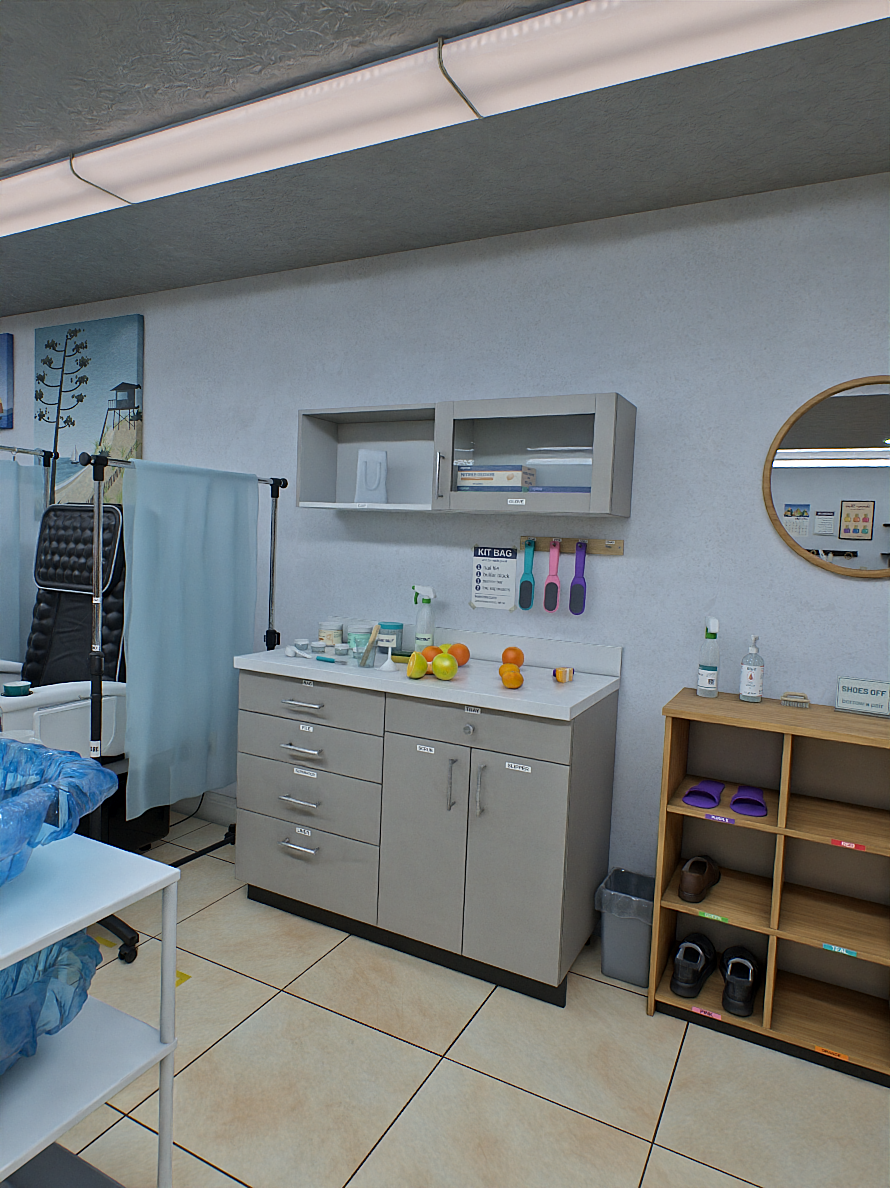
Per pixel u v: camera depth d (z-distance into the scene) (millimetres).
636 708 2428
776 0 1347
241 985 2153
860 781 2111
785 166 2037
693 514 2319
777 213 2175
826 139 1895
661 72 1573
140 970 2205
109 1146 1579
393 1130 1653
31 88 1819
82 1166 1274
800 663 2195
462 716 2144
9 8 1536
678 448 2332
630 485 2382
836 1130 1707
